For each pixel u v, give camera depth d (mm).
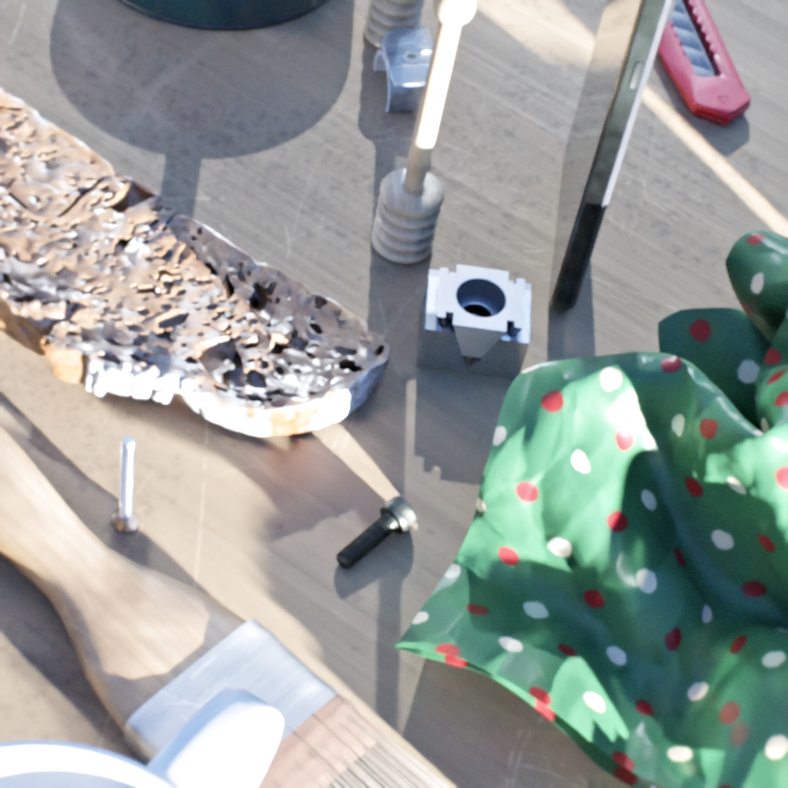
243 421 559
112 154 633
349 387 564
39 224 593
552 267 625
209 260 593
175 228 600
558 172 657
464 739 517
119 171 629
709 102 680
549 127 670
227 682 499
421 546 555
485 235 634
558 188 652
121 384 559
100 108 646
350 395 566
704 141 678
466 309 598
